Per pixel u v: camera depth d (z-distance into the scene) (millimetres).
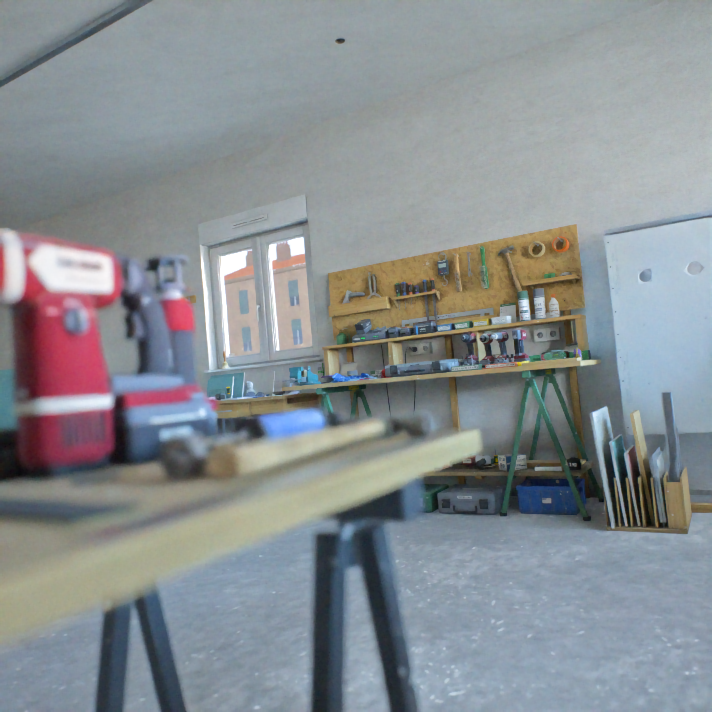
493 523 3465
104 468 660
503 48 4059
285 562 3051
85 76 3952
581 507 3356
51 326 619
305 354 5143
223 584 2785
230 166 5447
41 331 616
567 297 3935
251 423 681
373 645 2004
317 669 604
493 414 4236
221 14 3431
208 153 5385
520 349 3763
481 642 1956
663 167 3692
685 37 3629
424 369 3835
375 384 4709
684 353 3368
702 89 3586
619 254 3534
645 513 3096
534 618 2106
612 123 3837
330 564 618
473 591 2417
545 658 1811
